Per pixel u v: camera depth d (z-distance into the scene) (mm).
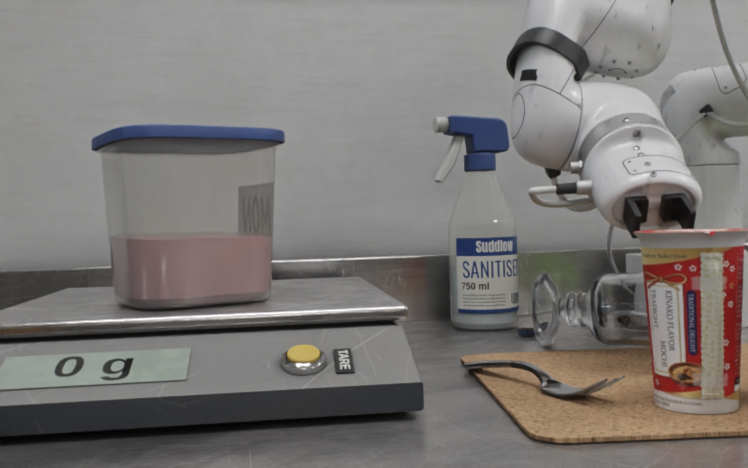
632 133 598
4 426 471
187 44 975
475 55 1012
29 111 956
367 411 496
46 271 938
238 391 488
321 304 600
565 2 648
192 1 976
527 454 422
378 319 574
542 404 516
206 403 485
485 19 1013
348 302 608
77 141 962
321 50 992
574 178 1024
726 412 478
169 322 555
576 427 459
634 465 399
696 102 865
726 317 474
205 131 586
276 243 986
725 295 473
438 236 1006
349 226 995
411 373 510
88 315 576
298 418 515
